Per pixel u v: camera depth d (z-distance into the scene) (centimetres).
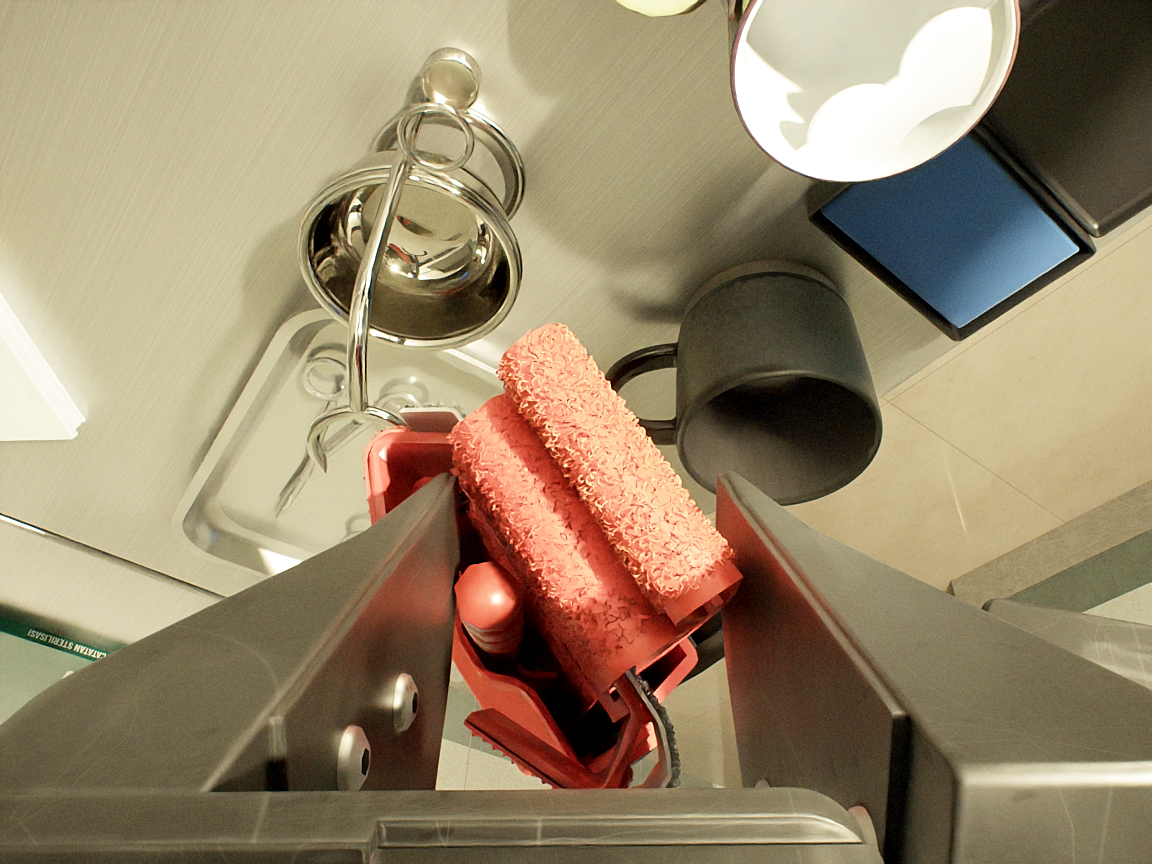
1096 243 43.2
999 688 7.1
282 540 62.1
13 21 37.0
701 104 38.7
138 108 39.6
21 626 74.8
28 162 41.7
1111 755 6.2
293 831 5.4
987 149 39.1
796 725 9.4
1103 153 39.5
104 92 39.1
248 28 37.0
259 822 5.5
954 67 29.1
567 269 45.2
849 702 7.8
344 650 8.2
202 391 52.1
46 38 37.5
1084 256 42.0
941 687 7.1
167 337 49.2
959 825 6.1
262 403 52.1
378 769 9.3
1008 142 38.7
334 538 61.8
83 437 55.2
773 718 10.3
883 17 34.3
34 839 5.4
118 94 39.2
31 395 50.4
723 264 44.7
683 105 38.8
